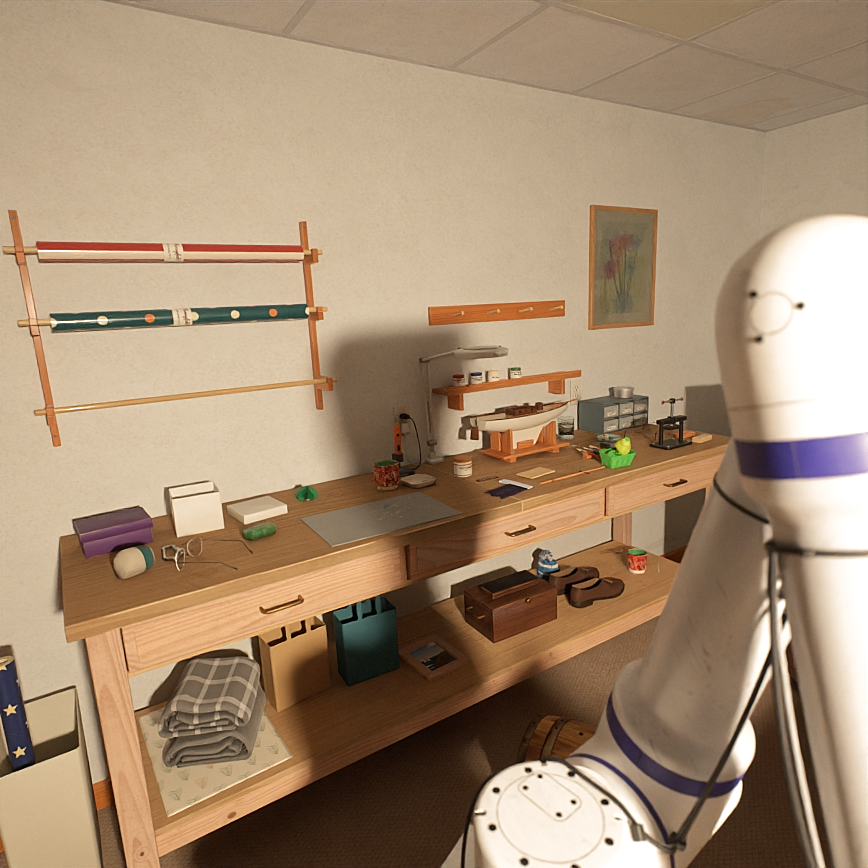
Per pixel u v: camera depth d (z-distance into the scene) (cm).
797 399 36.4
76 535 170.2
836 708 39.0
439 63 209.3
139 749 134.6
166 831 143.9
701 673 60.1
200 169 176.7
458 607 239.6
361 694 188.5
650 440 248.0
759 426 38.6
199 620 135.5
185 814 146.6
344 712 180.5
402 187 212.5
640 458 221.1
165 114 169.8
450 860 88.0
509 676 199.5
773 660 41.2
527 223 245.0
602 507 204.8
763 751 197.2
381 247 211.6
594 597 236.7
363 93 199.8
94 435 172.2
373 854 166.9
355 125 199.9
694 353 318.3
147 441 180.0
